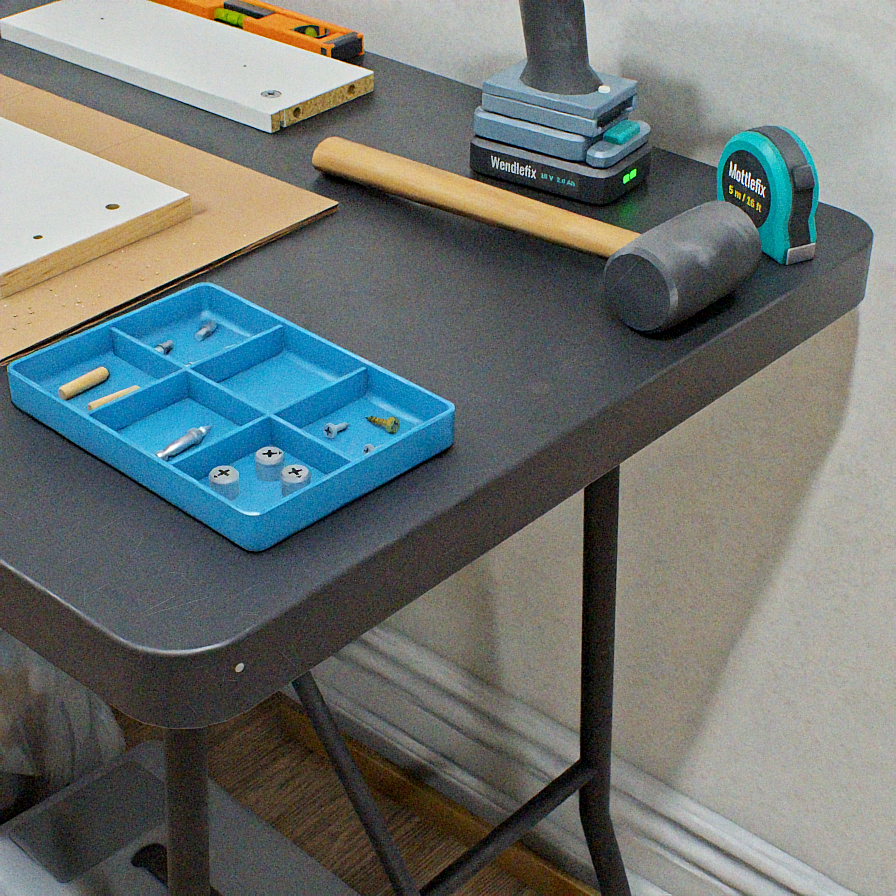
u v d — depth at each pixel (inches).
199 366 37.53
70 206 43.96
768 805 59.10
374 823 50.42
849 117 46.63
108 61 53.39
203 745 39.93
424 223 45.27
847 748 55.66
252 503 34.35
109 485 35.10
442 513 34.54
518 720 65.42
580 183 45.96
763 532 54.44
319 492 33.70
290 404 36.16
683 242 39.79
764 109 48.31
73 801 58.89
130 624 31.42
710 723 59.41
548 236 42.81
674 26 49.21
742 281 41.43
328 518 34.23
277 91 51.19
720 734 59.30
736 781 59.68
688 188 47.24
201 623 31.46
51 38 54.73
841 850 57.64
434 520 34.40
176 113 51.24
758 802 59.37
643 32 50.00
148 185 45.05
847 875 57.91
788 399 51.73
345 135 50.01
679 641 58.84
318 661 33.19
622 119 46.88
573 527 60.11
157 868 55.59
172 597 32.09
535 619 63.36
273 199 45.92
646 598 59.09
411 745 70.15
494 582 64.08
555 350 39.83
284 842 57.58
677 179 47.72
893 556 51.43
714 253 40.10
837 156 47.35
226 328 40.20
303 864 56.74
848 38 45.72
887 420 49.67
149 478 34.62
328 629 33.06
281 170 47.94
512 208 43.44
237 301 39.80
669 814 61.72
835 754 56.11
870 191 47.10
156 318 39.68
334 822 68.24
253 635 31.41
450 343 40.05
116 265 42.68
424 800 67.79
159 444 36.09
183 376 37.30
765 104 48.22
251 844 57.45
